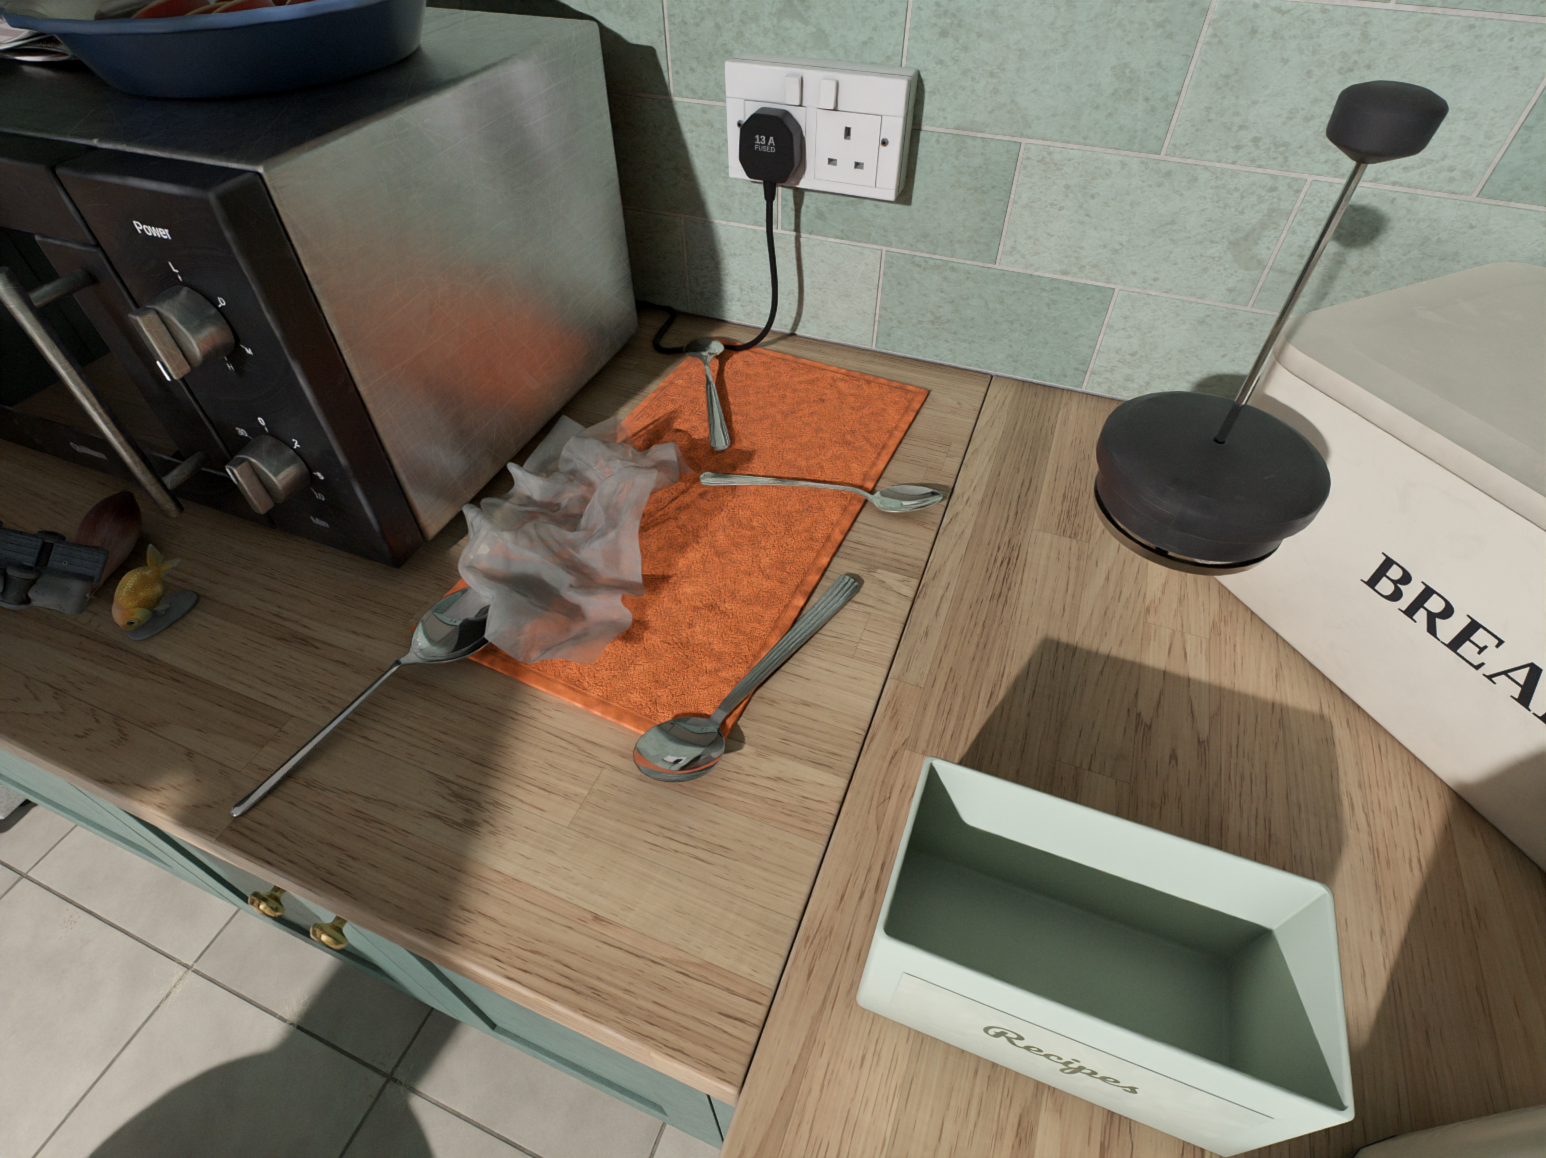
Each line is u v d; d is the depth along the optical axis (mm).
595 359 696
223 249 372
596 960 374
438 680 488
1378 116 238
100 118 422
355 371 453
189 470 512
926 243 665
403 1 464
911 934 378
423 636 497
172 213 368
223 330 409
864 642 508
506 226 540
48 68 498
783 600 528
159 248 389
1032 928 379
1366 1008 357
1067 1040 290
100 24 385
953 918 383
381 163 430
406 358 487
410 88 453
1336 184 531
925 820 381
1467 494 380
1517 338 444
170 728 464
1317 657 486
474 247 516
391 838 417
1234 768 443
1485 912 386
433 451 532
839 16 572
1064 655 500
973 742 456
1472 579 389
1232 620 520
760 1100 334
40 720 468
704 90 645
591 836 417
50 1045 1138
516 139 526
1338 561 454
